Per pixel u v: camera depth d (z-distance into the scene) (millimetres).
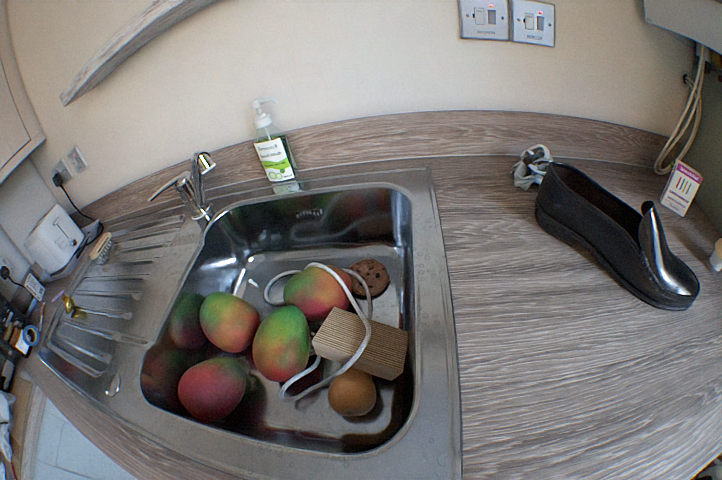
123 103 414
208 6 290
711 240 237
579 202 269
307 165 543
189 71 388
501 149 471
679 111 275
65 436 324
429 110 447
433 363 253
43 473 190
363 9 318
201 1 249
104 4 204
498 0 265
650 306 223
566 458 162
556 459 165
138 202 635
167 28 300
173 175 565
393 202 476
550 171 290
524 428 194
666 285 202
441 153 498
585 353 220
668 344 185
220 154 524
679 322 193
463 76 391
